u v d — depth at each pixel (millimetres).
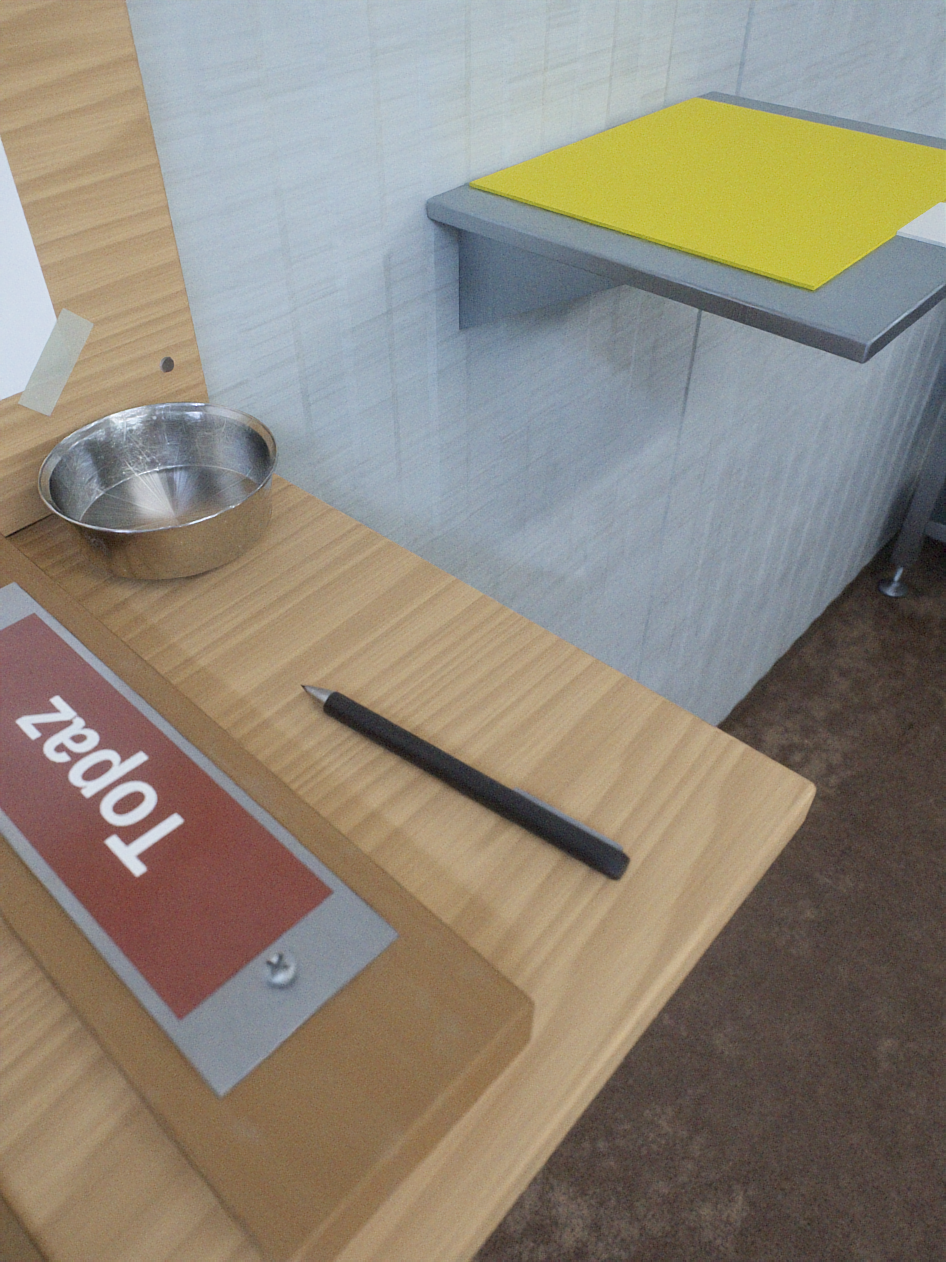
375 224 540
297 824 294
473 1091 248
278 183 481
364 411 604
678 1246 1116
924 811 1572
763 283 473
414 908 273
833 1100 1237
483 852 315
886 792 1601
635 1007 276
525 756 344
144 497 441
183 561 393
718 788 334
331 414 585
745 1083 1252
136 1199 239
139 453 450
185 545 387
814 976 1361
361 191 522
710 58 715
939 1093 1244
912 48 981
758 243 506
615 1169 1176
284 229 496
